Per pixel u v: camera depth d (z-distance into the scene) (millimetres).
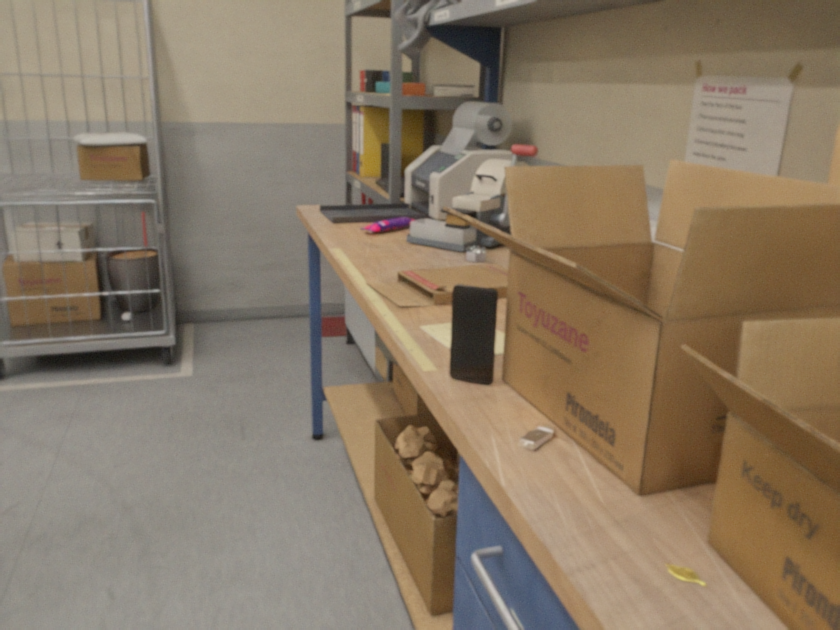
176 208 4013
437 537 1558
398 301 1491
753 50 1463
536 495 811
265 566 2120
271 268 4250
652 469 807
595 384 877
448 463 1807
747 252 746
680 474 824
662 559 706
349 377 3490
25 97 3667
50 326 3568
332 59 4009
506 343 1096
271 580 2062
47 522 2299
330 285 4375
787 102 1383
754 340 679
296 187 4155
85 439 2828
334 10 3939
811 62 1326
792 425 527
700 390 798
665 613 634
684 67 1676
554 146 2324
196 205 4037
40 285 3541
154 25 3729
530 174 1085
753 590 661
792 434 548
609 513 780
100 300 3732
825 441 486
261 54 3905
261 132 4019
